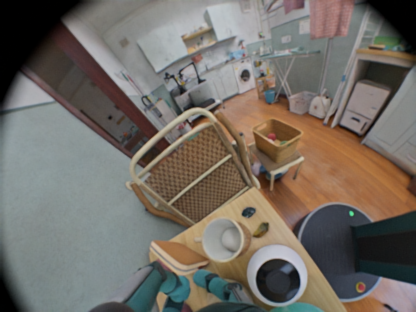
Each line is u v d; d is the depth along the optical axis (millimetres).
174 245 238
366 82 367
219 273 212
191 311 176
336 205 434
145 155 2782
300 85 1141
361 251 270
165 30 923
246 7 935
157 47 1110
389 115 324
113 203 287
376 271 177
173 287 69
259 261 131
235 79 2045
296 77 1092
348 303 304
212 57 1769
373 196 483
